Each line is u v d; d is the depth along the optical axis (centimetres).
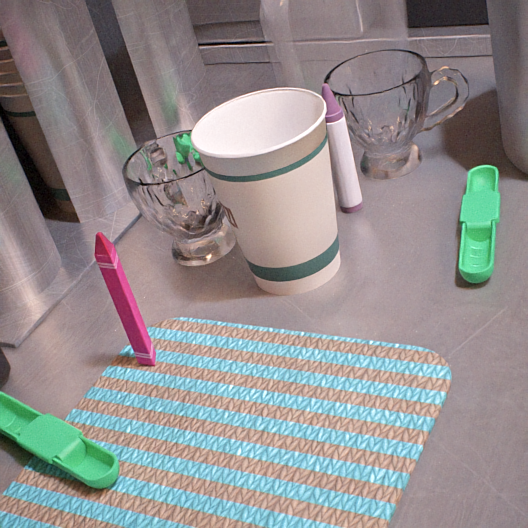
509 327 53.9
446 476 46.2
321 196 58.2
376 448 48.4
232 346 58.1
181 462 50.9
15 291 66.8
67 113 70.6
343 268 62.5
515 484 44.8
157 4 77.8
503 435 47.5
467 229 60.7
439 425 49.1
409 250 62.4
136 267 68.8
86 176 73.4
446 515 44.3
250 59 94.7
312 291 61.2
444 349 53.7
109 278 54.9
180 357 58.4
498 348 52.7
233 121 61.4
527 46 59.7
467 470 46.2
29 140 73.2
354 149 75.4
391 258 62.1
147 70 79.8
